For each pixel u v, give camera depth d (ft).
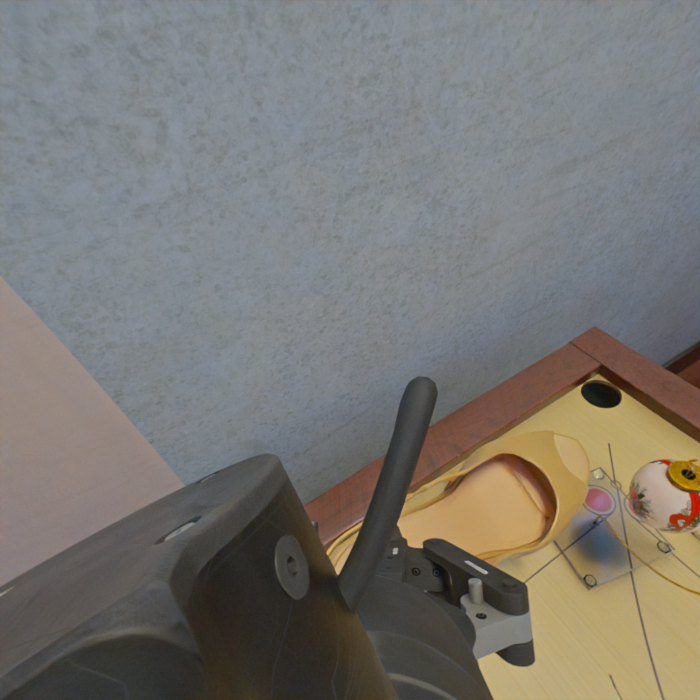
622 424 1.735
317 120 1.077
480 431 1.697
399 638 0.344
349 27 1.001
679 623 1.317
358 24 1.008
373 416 1.988
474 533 1.096
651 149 1.899
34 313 1.004
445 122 1.274
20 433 1.156
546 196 1.713
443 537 1.021
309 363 1.557
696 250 2.801
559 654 1.283
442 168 1.363
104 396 1.213
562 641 1.301
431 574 0.687
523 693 1.237
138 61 0.850
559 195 1.753
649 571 1.400
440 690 0.305
